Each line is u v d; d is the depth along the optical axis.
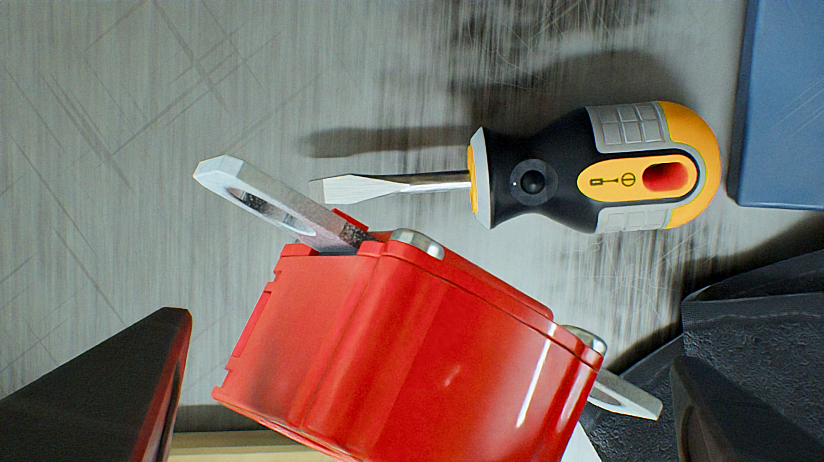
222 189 0.154
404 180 0.312
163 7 0.319
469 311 0.141
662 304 0.340
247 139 0.327
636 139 0.300
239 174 0.145
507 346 0.142
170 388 0.154
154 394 0.141
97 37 0.320
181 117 0.326
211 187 0.156
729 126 0.329
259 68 0.323
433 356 0.139
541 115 0.327
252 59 0.323
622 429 0.339
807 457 0.144
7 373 0.341
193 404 0.344
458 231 0.334
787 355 0.325
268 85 0.324
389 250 0.142
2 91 0.323
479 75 0.325
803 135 0.318
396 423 0.137
